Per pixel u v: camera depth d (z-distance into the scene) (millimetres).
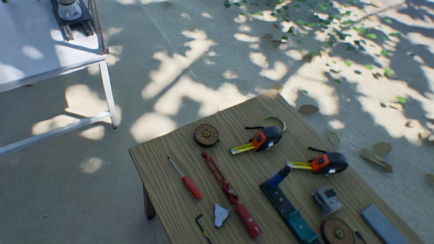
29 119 1974
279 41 2787
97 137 1921
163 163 978
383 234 861
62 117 2008
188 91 2272
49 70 1289
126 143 1908
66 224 1542
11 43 1390
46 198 1625
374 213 903
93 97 2152
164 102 2175
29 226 1520
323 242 847
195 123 1103
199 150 1024
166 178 942
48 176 1713
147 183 926
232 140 1064
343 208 922
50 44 1408
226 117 1135
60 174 1727
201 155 1011
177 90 2270
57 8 1542
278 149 1053
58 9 1470
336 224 863
